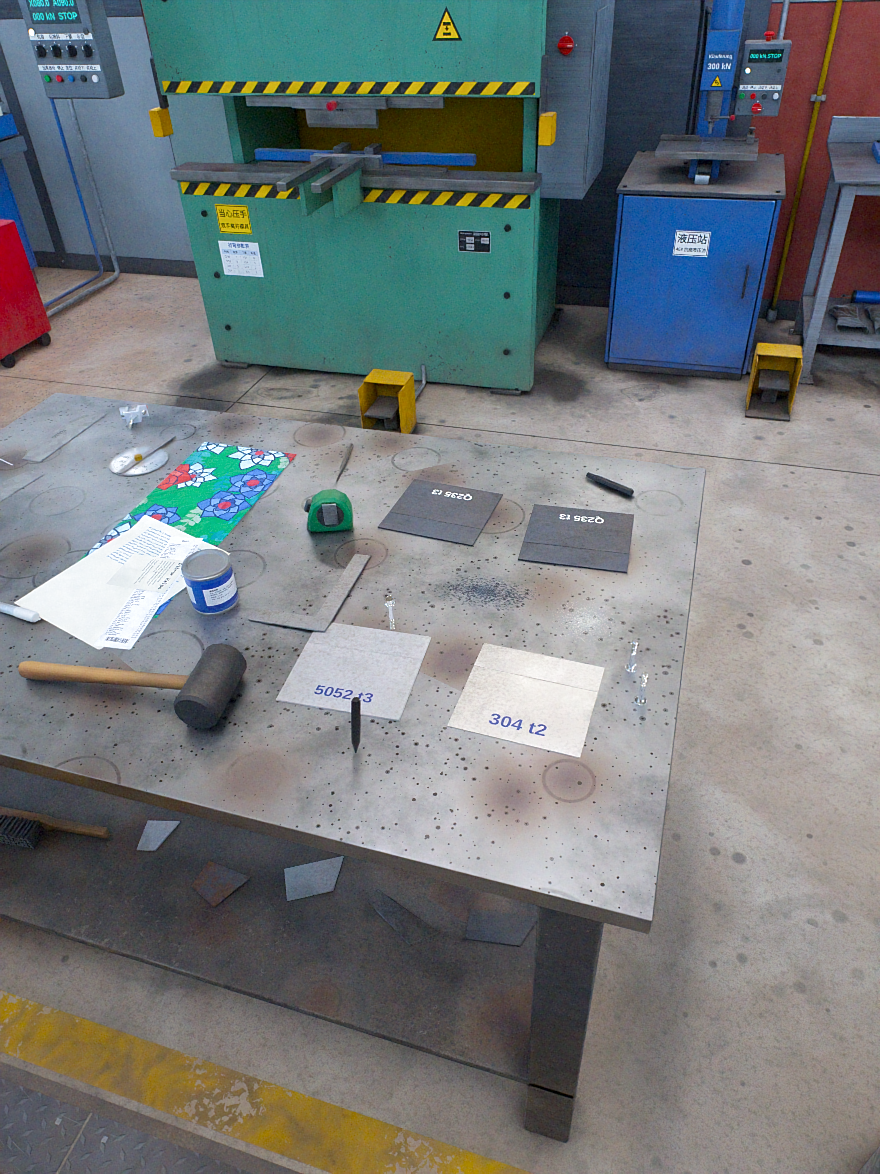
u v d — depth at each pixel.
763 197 3.266
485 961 1.494
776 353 3.410
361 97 3.190
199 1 3.161
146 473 1.651
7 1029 1.647
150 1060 1.591
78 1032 1.637
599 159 3.730
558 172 3.442
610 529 1.437
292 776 1.050
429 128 4.075
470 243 3.390
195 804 1.024
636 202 3.406
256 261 3.727
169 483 1.618
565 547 1.402
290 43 3.156
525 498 1.530
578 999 1.119
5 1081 1.571
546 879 0.924
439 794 1.019
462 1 2.907
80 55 3.124
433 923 1.554
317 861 1.667
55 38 3.113
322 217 3.510
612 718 1.104
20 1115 1.525
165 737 1.109
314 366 3.975
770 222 3.305
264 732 1.109
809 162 3.843
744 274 3.452
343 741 1.091
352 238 3.527
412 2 2.954
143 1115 1.517
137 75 4.523
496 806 1.002
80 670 1.170
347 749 1.081
